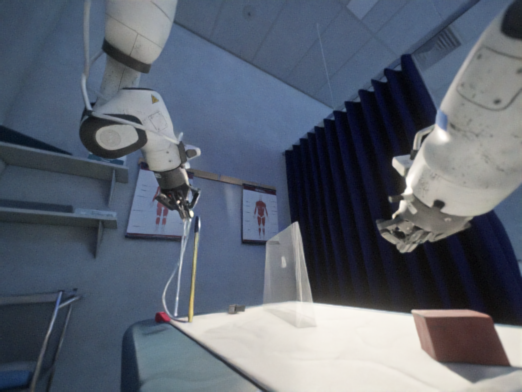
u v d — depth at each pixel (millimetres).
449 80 3378
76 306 1246
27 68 1485
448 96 183
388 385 216
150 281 1483
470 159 183
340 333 408
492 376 225
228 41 2679
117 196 1550
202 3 2298
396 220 316
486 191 193
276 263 2089
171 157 499
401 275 1320
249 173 2292
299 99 3351
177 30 2438
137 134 433
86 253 1351
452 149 190
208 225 1847
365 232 1526
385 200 1523
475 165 183
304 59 2946
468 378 223
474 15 2518
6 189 1255
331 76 3219
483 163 178
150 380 264
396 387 211
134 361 348
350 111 1813
